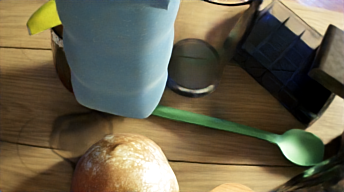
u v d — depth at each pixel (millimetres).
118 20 91
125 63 108
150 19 94
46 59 385
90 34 98
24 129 345
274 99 390
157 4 85
